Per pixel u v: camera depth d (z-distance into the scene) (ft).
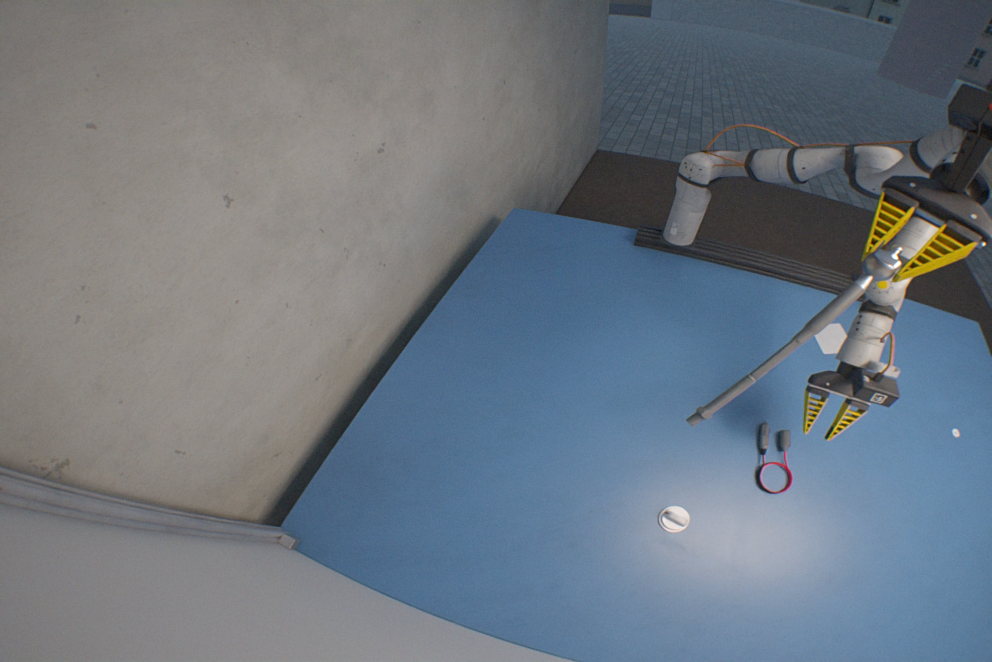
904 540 1.737
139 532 1.113
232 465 2.197
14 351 0.933
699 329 3.107
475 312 3.370
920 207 0.952
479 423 2.694
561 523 2.193
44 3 0.568
